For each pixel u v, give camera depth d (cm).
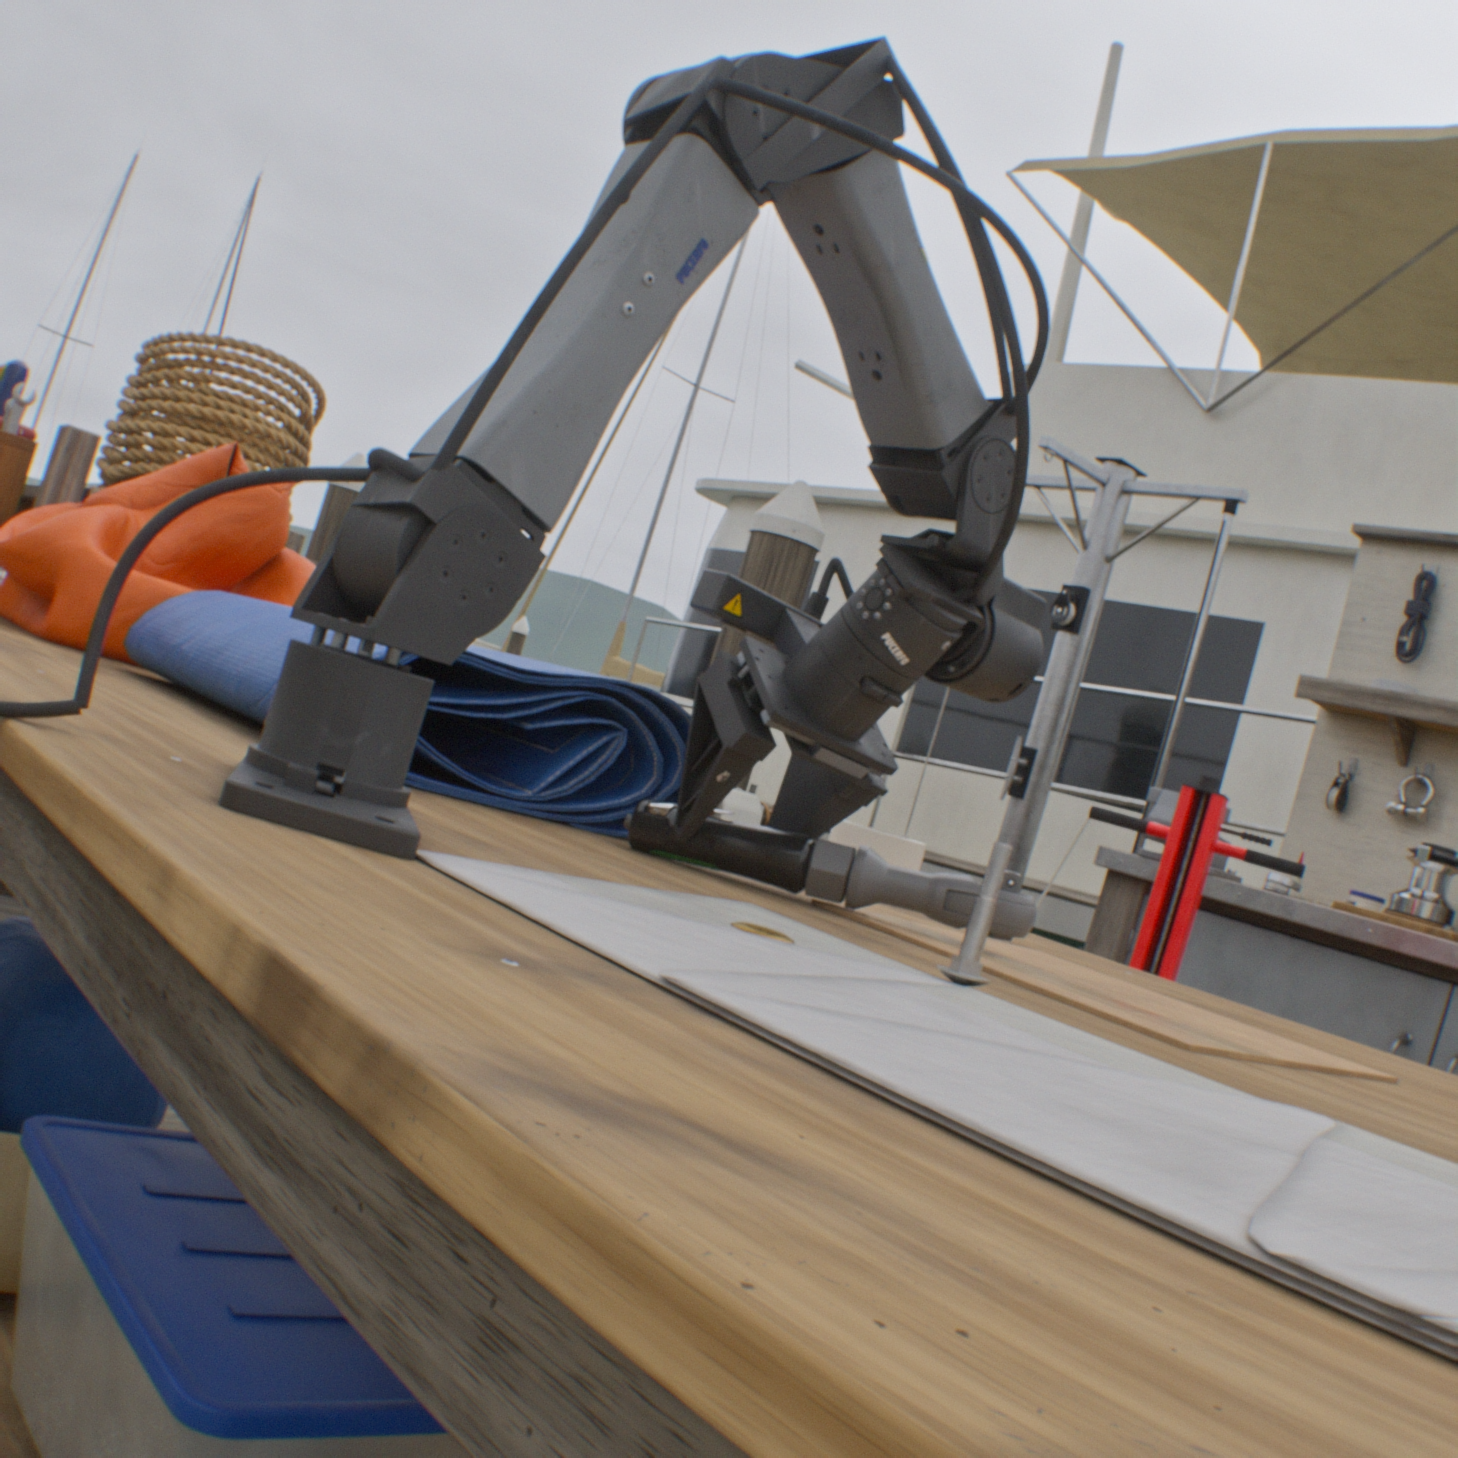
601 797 96.1
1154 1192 29.8
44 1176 91.6
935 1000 53.5
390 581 58.2
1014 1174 30.2
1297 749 476.9
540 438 60.9
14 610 131.0
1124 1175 30.7
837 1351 17.4
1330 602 480.8
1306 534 483.4
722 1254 20.0
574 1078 27.8
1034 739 330.3
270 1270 88.9
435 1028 28.4
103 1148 99.0
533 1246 21.9
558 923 47.0
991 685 87.4
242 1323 80.0
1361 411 506.2
